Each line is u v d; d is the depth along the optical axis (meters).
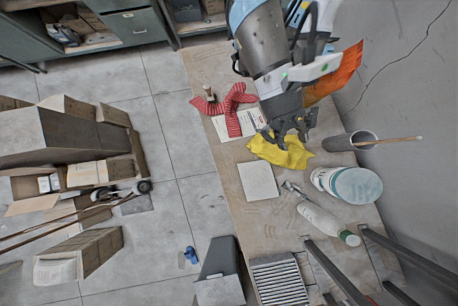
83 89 1.352
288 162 0.429
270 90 0.175
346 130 0.457
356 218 0.417
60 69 1.370
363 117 0.389
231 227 1.237
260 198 0.408
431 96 0.256
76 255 0.904
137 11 0.977
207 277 0.783
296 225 0.416
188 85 1.356
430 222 0.317
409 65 0.271
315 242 0.411
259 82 0.175
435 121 0.261
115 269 1.205
